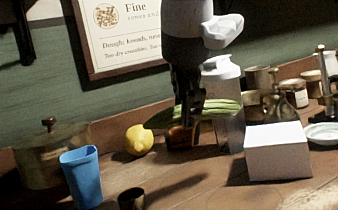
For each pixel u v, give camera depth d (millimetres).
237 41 1061
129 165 708
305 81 958
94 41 819
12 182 713
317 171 520
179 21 397
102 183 640
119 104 862
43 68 770
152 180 608
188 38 408
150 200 533
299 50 1207
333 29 1306
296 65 1162
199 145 747
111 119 825
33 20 760
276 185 502
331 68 1072
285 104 664
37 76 763
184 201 509
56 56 784
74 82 805
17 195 664
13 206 615
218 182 549
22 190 685
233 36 403
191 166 637
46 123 623
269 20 1133
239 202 474
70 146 589
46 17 775
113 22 844
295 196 461
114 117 829
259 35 1109
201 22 403
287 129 564
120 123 836
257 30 1105
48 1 778
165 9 403
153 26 900
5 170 707
